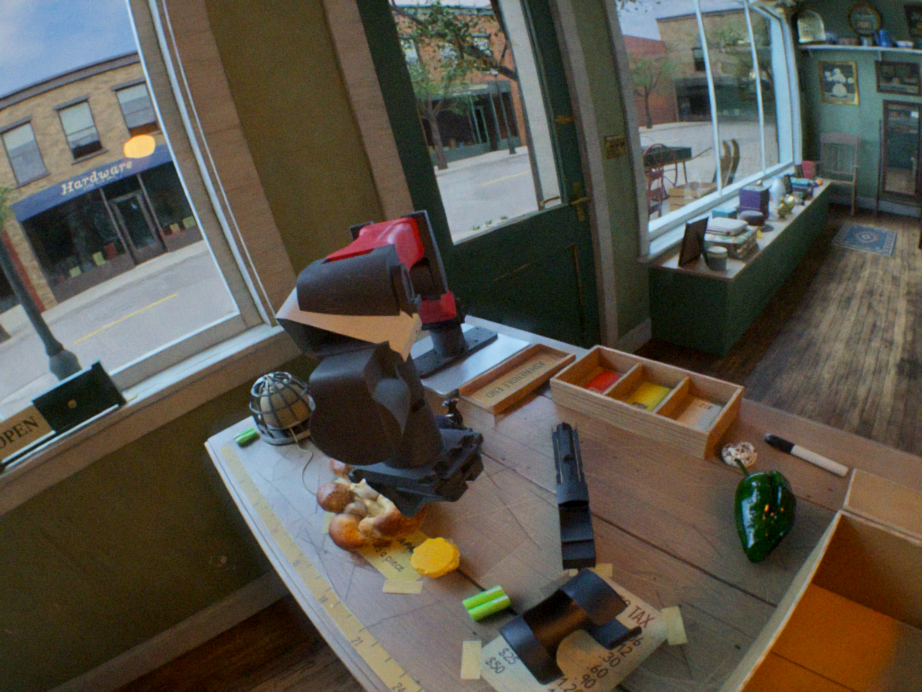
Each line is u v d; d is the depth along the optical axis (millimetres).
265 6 814
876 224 3546
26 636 816
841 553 298
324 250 1166
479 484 594
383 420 268
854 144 3656
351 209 1174
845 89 3476
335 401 264
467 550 499
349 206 1167
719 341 2141
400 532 504
